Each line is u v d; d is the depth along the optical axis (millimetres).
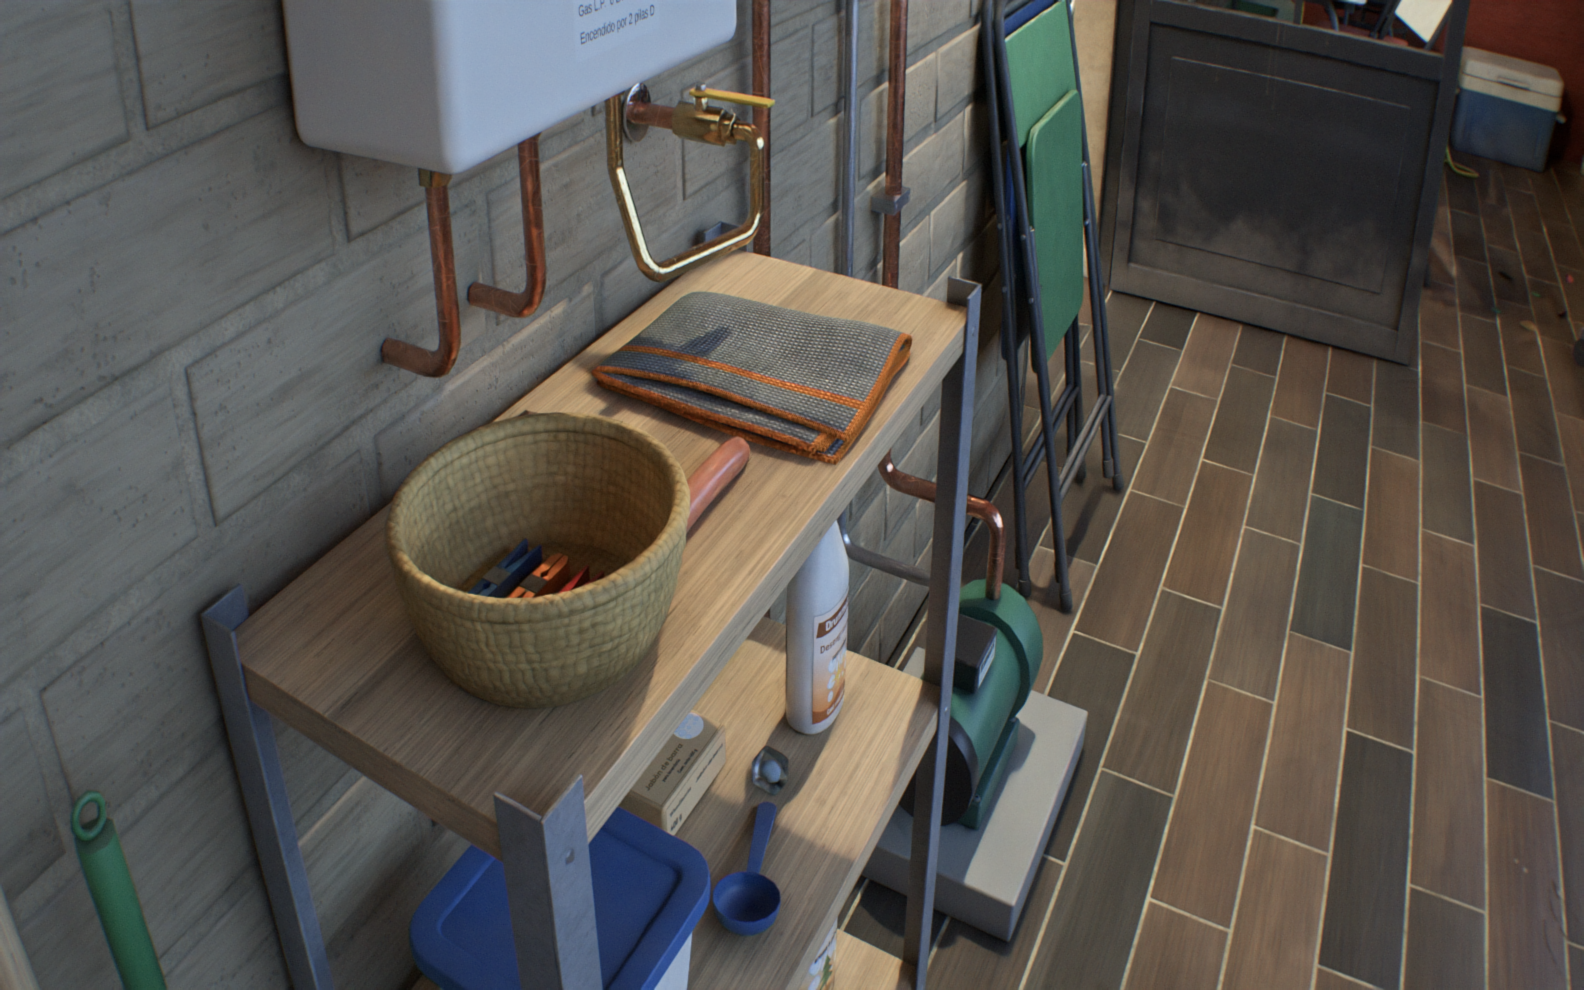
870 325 1016
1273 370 2982
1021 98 1973
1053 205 2114
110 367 633
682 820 1122
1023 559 2197
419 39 633
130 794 695
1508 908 1591
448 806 630
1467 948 1543
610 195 1068
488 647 640
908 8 1627
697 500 819
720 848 1104
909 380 995
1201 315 3244
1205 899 1653
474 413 950
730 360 989
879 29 1549
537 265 870
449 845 1022
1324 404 2840
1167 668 2063
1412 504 2475
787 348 1007
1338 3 4538
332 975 903
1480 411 2821
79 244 599
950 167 1913
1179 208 3179
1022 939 1614
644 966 821
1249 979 1538
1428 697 1974
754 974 992
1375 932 1582
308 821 857
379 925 949
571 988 636
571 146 1005
